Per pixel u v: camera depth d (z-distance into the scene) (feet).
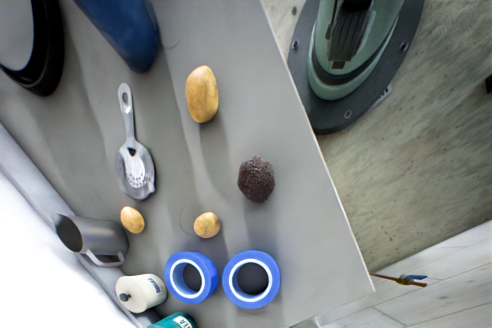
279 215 0.933
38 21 0.791
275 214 0.937
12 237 0.990
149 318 1.473
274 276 0.957
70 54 0.877
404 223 2.790
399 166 2.524
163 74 0.809
